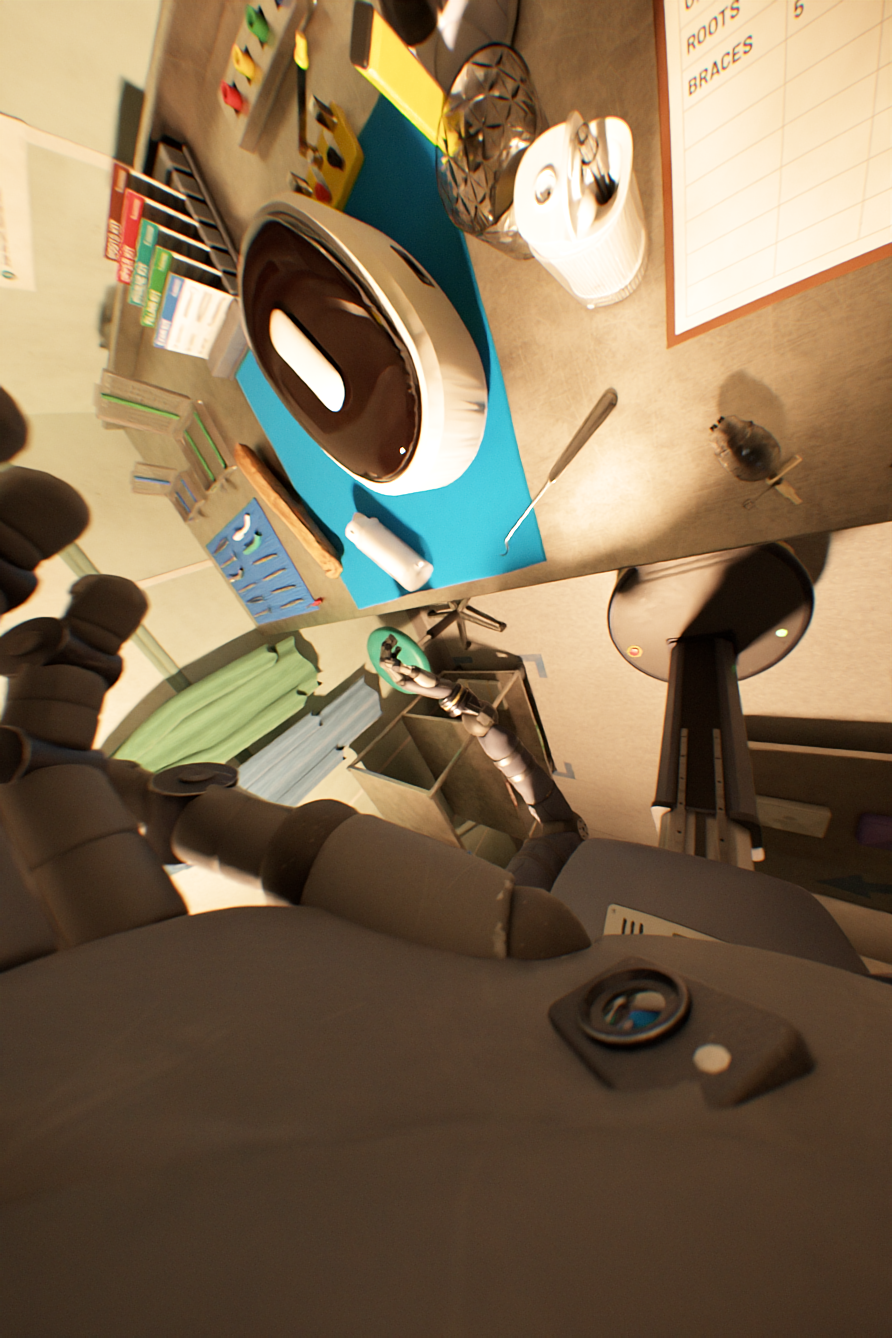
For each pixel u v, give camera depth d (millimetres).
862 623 941
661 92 211
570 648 1548
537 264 298
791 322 241
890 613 895
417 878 50
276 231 266
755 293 241
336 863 54
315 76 297
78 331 650
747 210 221
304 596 866
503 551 488
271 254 275
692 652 931
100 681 65
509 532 465
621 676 1485
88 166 421
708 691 772
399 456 331
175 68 326
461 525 500
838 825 1123
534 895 52
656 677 1127
